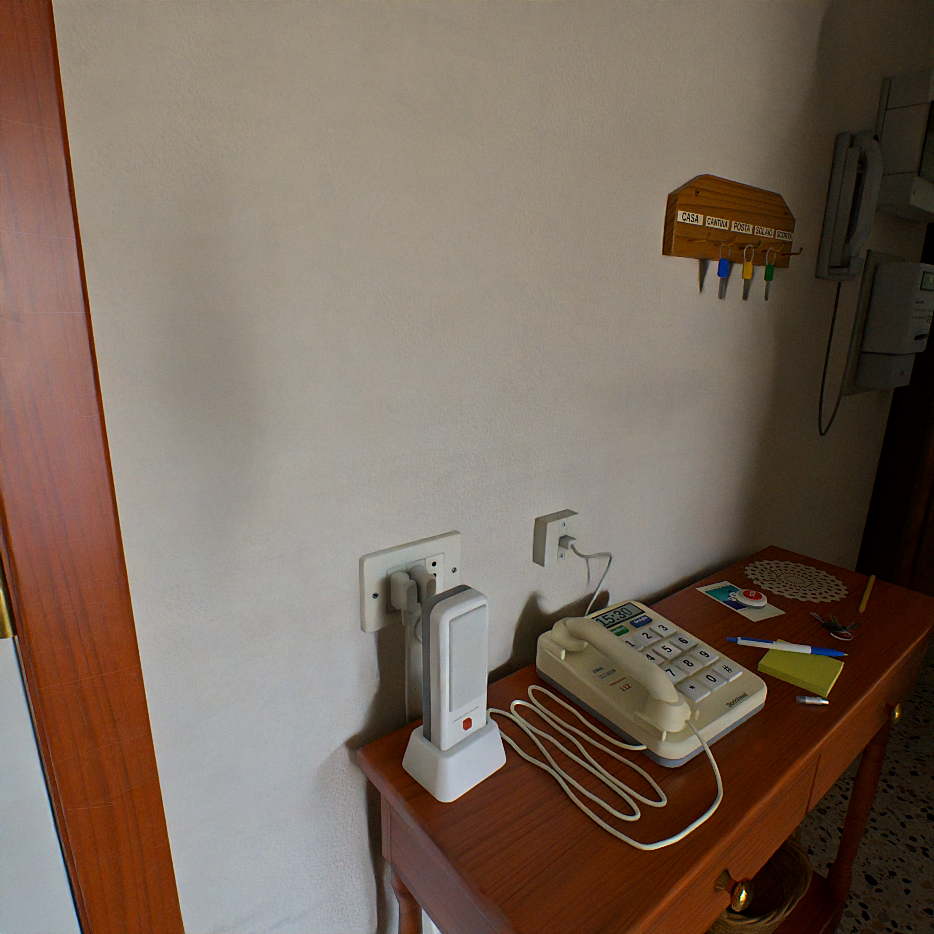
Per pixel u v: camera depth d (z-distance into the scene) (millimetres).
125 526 428
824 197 973
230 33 397
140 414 417
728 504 1002
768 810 583
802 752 587
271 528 499
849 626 817
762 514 1097
